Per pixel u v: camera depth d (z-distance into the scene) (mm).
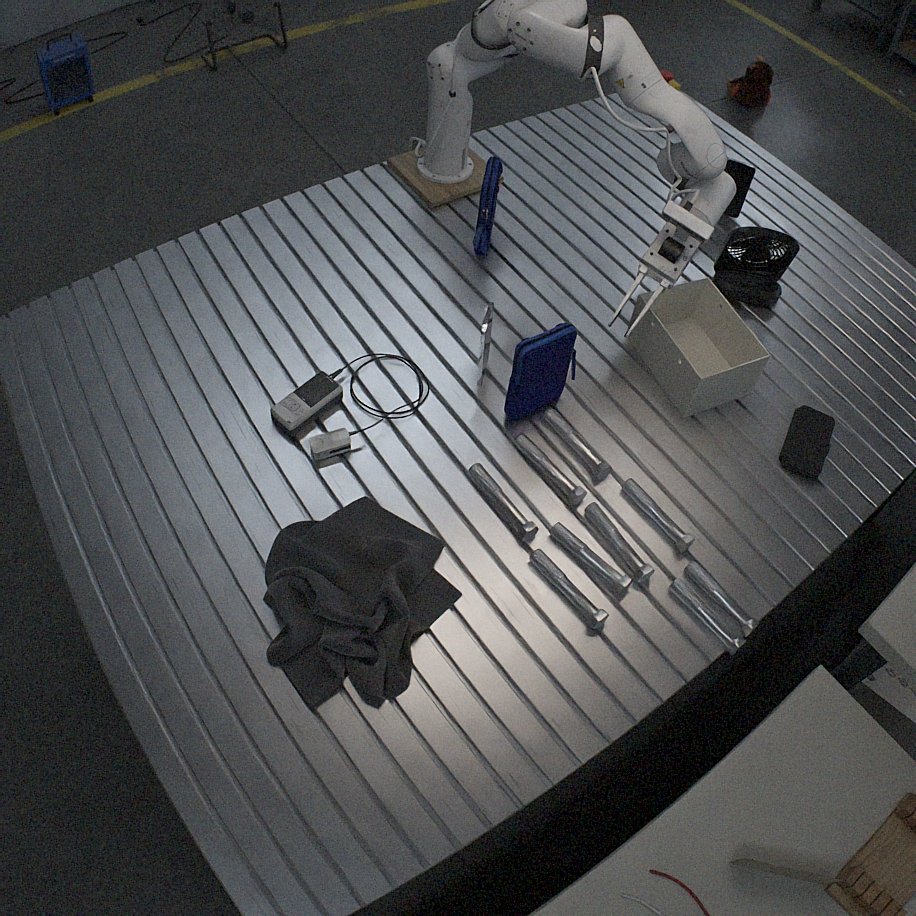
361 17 3856
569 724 981
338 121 3153
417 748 930
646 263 1325
